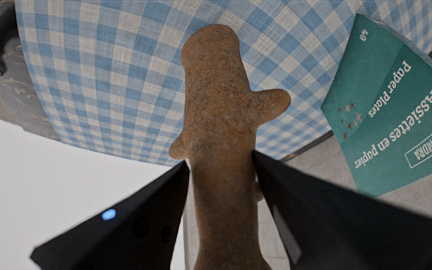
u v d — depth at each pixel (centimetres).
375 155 15.9
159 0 12.8
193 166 9.2
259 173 7.1
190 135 10.2
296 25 16.1
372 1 10.0
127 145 39.2
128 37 16.0
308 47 18.9
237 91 10.0
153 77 22.3
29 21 7.8
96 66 18.4
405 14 8.8
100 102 24.8
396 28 11.8
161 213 5.5
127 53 17.9
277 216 5.3
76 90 21.0
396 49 8.7
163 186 6.0
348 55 17.9
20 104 18.8
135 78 21.9
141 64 19.9
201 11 14.7
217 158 8.2
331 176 50.2
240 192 7.1
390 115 12.3
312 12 14.1
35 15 7.8
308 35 17.2
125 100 25.5
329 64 21.3
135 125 32.1
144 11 13.6
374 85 14.3
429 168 6.3
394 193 26.6
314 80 24.6
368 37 12.4
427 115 6.6
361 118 18.5
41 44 11.7
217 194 7.2
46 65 14.8
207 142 9.0
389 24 11.8
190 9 14.3
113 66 19.2
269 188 5.9
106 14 12.5
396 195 25.7
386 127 13.3
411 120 9.0
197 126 9.9
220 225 6.4
